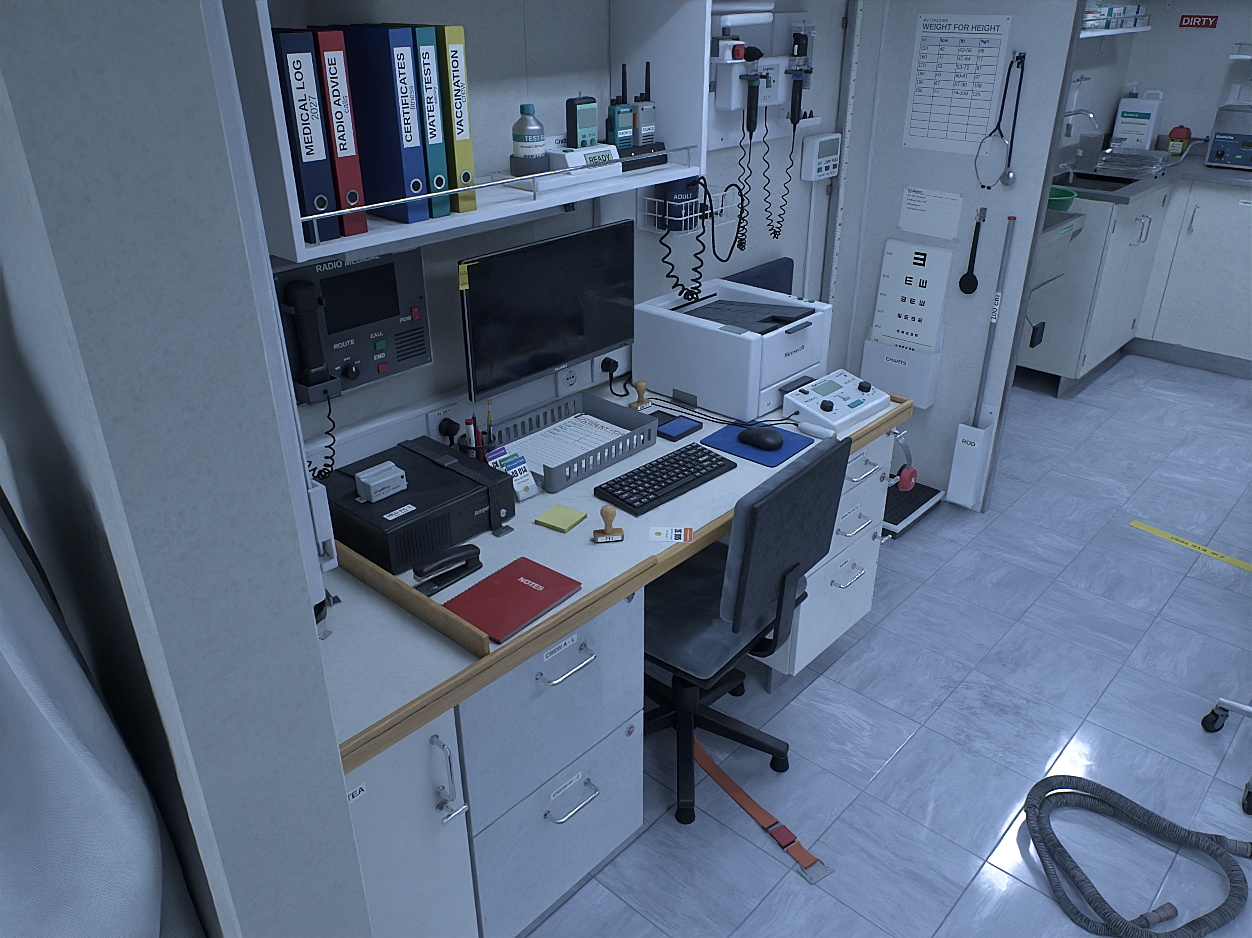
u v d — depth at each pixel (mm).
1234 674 2642
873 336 3447
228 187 631
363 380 1892
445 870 1648
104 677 905
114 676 875
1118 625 2844
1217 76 4691
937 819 2189
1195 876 2047
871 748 2392
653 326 2447
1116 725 2463
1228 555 3187
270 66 1389
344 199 1572
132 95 572
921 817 2195
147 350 624
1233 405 4309
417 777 1521
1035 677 2634
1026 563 3148
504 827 1738
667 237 2615
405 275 1890
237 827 800
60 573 881
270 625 762
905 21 3040
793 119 2681
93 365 602
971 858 2092
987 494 3406
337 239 1581
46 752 776
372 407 2057
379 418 2051
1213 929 1912
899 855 2099
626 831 2081
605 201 2357
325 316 1785
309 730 826
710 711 2349
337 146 1534
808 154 2952
